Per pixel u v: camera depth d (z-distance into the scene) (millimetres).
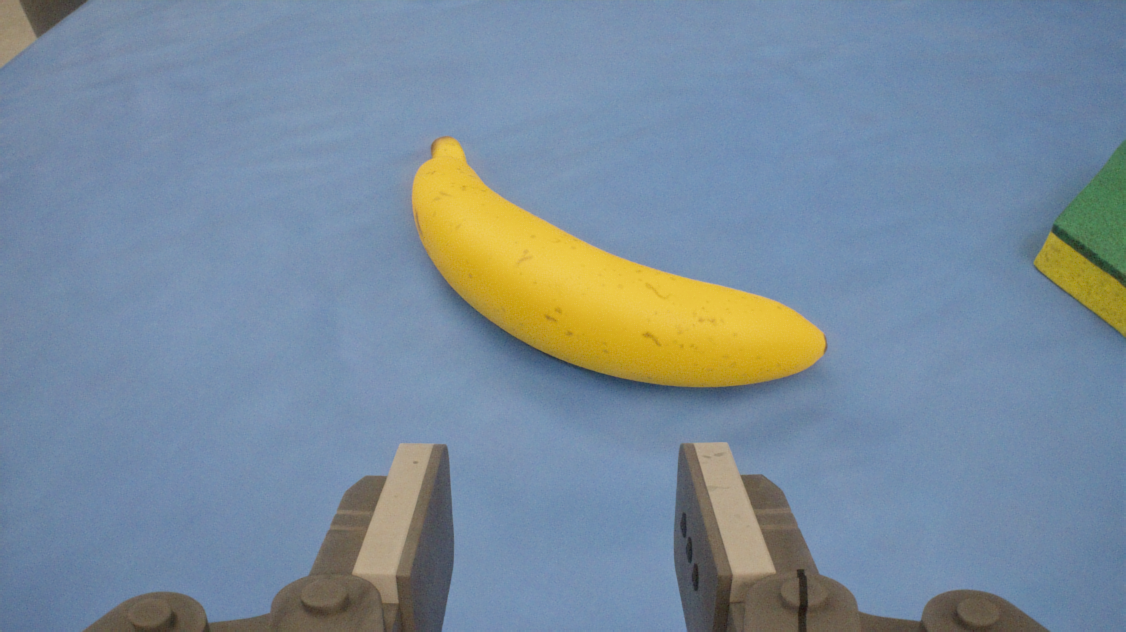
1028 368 267
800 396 265
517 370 275
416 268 303
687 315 242
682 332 242
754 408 263
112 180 343
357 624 86
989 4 411
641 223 313
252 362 280
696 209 317
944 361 271
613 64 375
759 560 98
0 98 395
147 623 81
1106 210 280
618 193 323
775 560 105
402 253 308
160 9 434
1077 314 280
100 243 319
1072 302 284
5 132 374
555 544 237
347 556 106
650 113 353
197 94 378
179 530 241
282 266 307
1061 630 210
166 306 297
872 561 229
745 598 97
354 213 322
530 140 344
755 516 115
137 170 346
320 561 105
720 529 105
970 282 291
